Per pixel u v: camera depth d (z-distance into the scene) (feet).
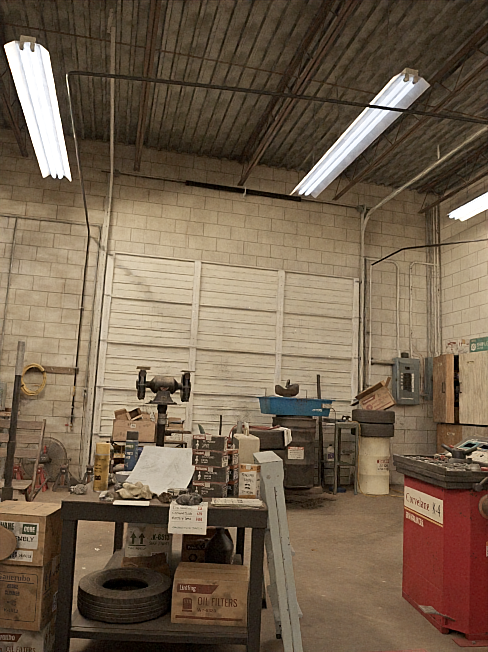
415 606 9.174
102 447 7.499
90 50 17.450
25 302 22.079
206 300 24.000
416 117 19.137
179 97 20.167
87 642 7.337
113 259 23.043
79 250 22.942
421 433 25.830
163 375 23.000
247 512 6.787
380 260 25.132
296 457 21.175
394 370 25.680
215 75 18.590
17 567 6.504
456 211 21.715
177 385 15.898
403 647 7.621
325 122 21.402
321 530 15.080
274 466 6.895
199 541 9.318
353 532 14.969
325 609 9.064
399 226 27.127
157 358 23.036
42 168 19.059
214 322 23.953
